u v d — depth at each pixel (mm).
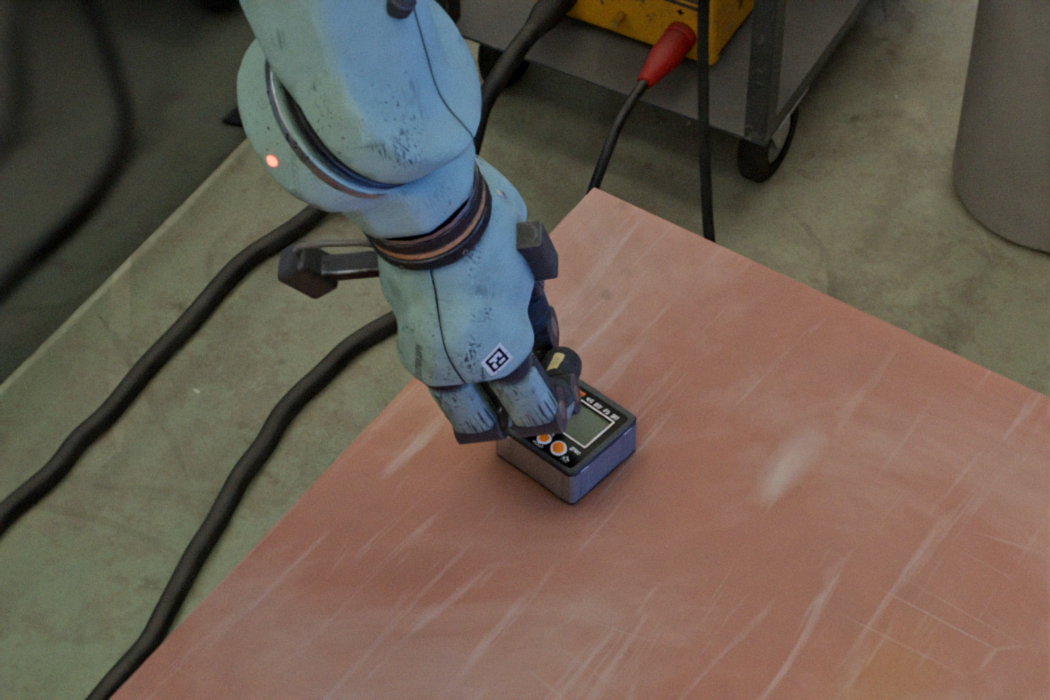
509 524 1304
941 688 1233
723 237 2638
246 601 1272
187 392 2497
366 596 1274
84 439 2435
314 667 1244
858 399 1361
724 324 1399
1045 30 2402
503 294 1136
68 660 2278
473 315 1123
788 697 1230
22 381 2509
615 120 2499
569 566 1286
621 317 1404
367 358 2526
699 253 1437
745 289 1418
